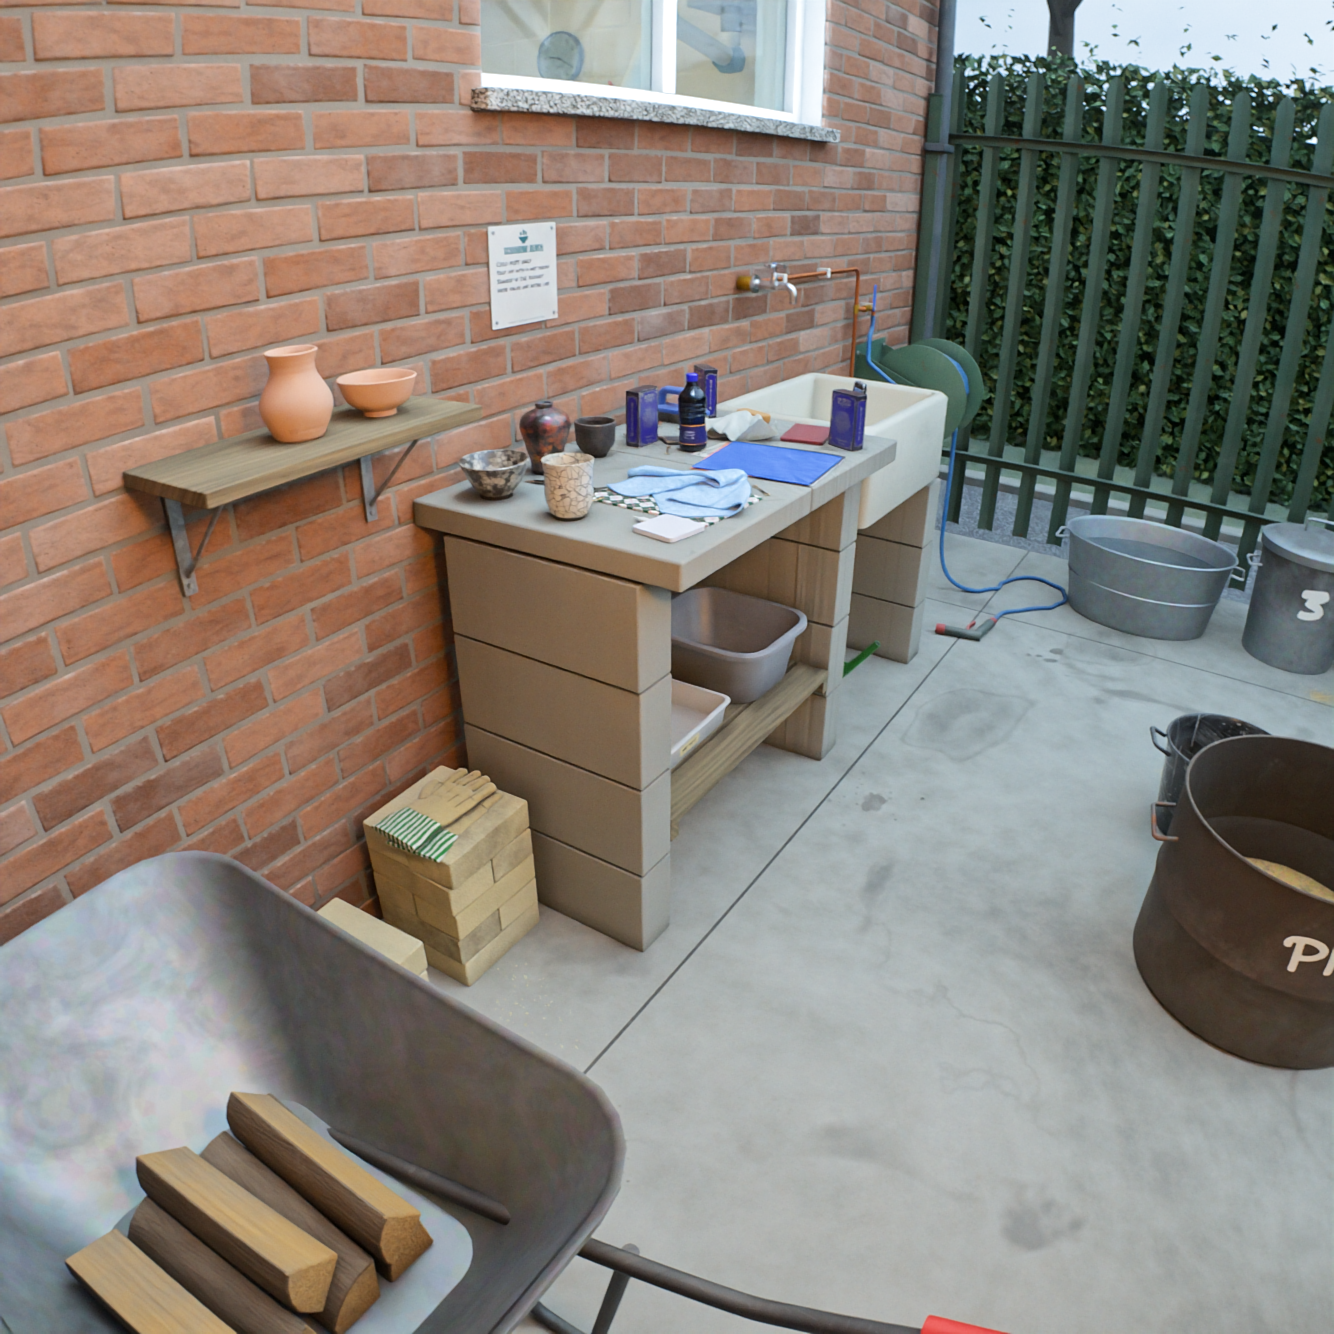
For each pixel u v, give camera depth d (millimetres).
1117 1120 1538
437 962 1844
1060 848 2218
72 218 1038
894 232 3346
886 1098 1603
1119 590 3209
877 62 2855
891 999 1810
